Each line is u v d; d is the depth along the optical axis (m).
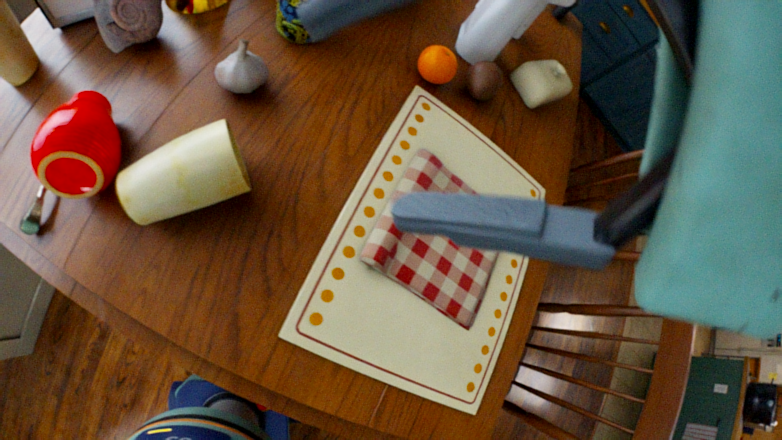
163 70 0.249
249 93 0.287
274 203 0.294
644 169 0.061
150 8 0.186
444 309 0.347
